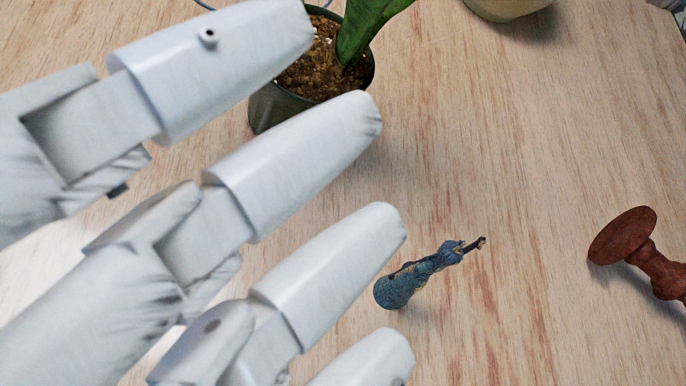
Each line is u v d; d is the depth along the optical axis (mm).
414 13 604
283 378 74
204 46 64
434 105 538
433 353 400
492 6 611
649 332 485
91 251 60
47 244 345
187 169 407
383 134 495
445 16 622
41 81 52
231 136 436
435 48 585
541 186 533
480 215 486
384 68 540
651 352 474
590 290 486
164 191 72
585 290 484
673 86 721
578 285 484
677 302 517
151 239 60
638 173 598
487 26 641
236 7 69
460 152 517
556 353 438
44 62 411
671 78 730
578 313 468
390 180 470
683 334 498
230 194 70
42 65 409
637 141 628
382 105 513
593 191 556
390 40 566
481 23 640
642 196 580
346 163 82
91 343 51
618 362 456
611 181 575
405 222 453
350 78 373
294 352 75
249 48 68
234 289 373
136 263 57
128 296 56
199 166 412
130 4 469
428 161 497
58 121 54
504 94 586
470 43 612
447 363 400
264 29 69
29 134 50
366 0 316
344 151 81
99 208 368
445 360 401
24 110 50
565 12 721
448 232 463
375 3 316
